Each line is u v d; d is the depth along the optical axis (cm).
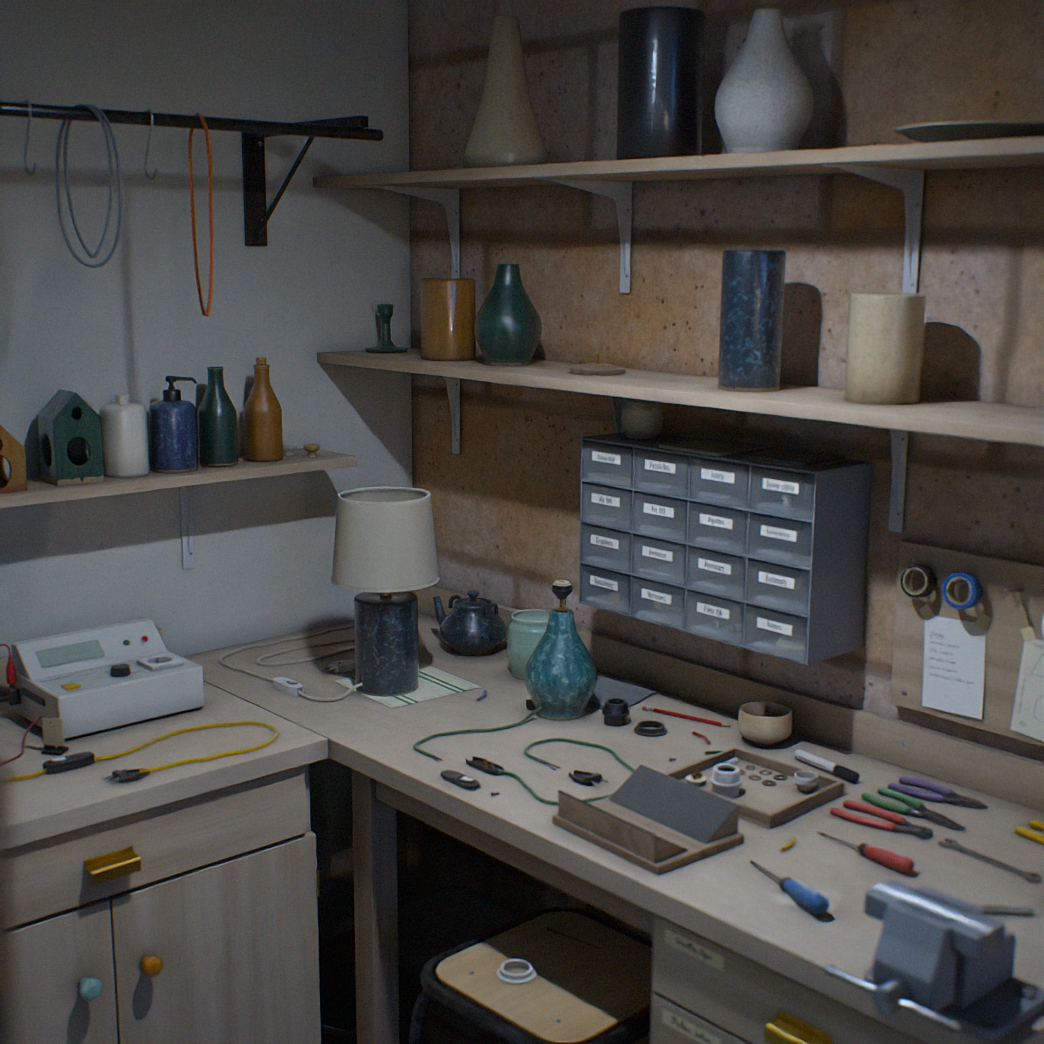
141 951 220.2
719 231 242.7
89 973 214.6
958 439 213.4
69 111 214.3
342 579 253.6
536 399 283.8
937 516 217.7
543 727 243.3
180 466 262.2
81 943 212.9
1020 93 199.0
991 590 209.8
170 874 221.6
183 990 226.5
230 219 276.7
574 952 214.2
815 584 219.2
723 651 254.3
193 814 222.8
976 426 182.6
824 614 222.1
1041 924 173.5
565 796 200.0
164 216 267.2
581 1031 192.6
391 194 301.7
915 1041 156.1
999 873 187.6
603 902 196.5
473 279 276.2
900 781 218.7
